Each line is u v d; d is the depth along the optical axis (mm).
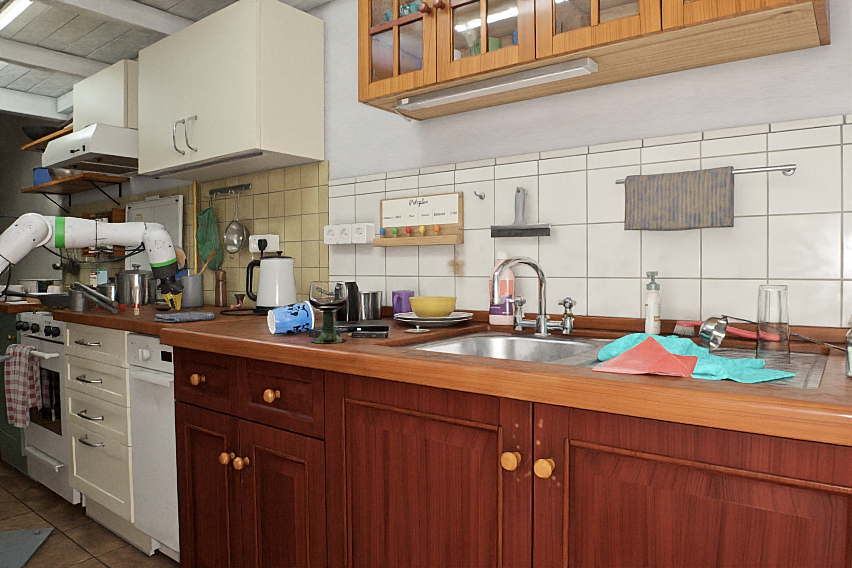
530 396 974
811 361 1145
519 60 1419
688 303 1467
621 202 1566
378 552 1252
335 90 2239
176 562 2105
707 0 1154
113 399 2152
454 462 1123
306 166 2337
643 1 1232
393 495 1221
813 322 1299
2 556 2084
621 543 925
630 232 1553
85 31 2713
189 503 1723
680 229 1447
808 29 1188
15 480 2892
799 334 1311
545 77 1451
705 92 1437
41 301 2746
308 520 1385
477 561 1095
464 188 1875
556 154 1675
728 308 1409
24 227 1957
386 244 2027
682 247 1473
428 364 1106
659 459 882
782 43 1269
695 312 1457
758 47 1297
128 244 2312
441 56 1561
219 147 2167
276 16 2089
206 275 2796
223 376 1595
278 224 2453
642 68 1452
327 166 2263
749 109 1377
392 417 1225
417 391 1174
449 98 1634
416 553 1186
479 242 1845
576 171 1642
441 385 1087
